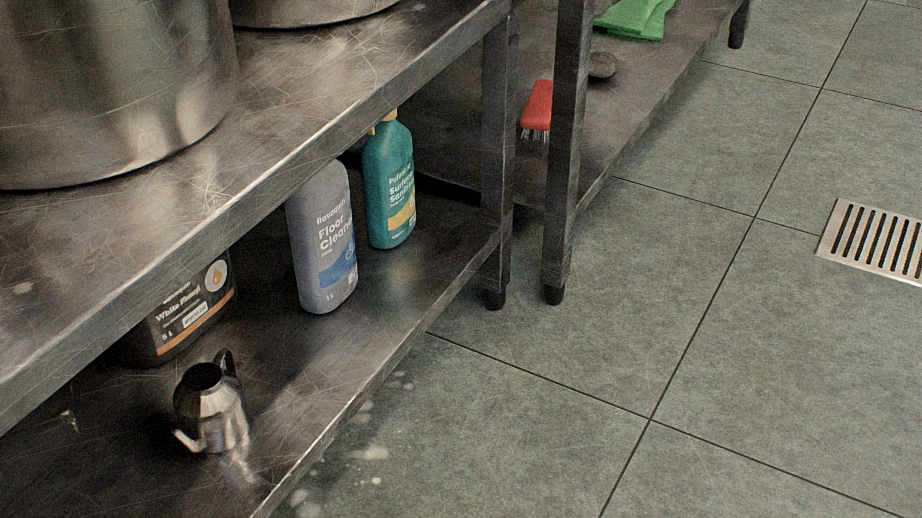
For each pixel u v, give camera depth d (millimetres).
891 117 1978
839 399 1356
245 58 950
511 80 1240
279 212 1417
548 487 1237
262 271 1308
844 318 1491
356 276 1272
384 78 916
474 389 1374
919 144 1894
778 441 1296
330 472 1257
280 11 979
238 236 775
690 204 1735
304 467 1062
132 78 735
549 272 1470
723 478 1247
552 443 1295
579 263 1602
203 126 815
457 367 1409
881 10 2396
